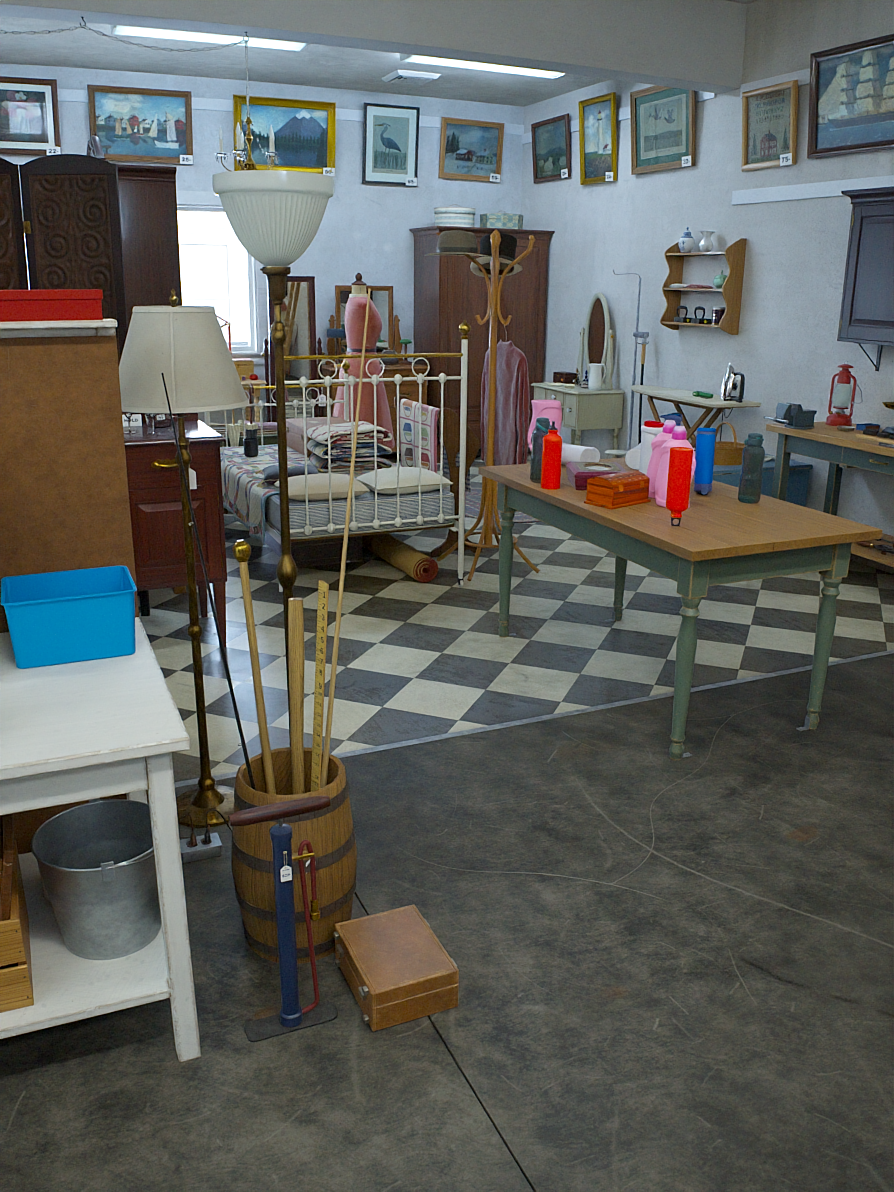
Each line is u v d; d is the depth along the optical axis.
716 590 5.113
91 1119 1.795
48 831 2.030
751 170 6.113
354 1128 1.797
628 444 7.542
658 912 2.456
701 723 3.541
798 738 3.430
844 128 5.371
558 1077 1.927
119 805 2.123
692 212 6.705
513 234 8.283
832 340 5.694
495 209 8.783
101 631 2.039
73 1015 1.822
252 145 7.745
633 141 7.131
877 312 5.078
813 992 2.170
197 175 7.669
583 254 8.026
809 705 3.488
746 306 6.331
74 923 1.933
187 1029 1.925
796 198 5.785
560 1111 1.844
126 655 2.083
